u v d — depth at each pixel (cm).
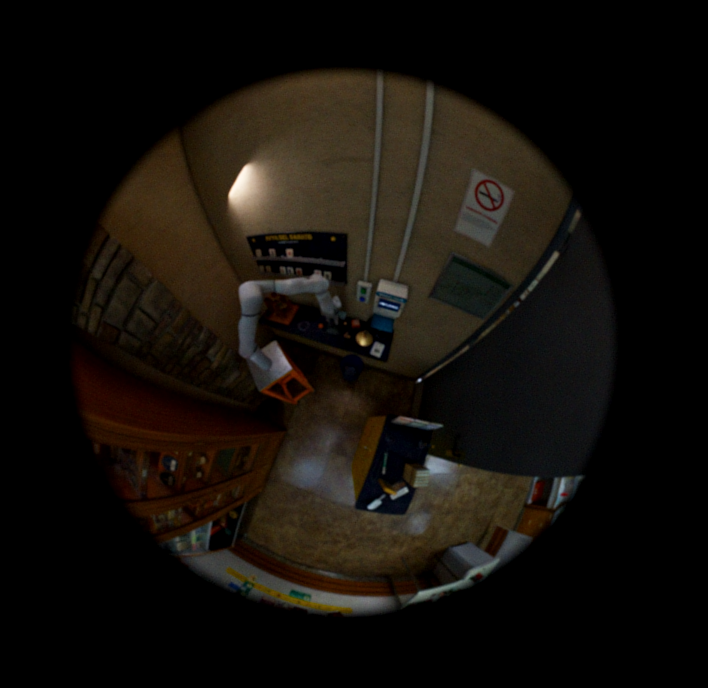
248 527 70.3
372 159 28.3
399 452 68.7
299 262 85.4
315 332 112.9
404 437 73.2
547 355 24.4
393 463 65.4
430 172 25.8
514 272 38.1
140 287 21.5
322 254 76.0
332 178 38.8
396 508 48.9
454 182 24.8
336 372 195.2
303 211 55.6
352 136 20.4
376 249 65.0
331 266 81.8
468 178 20.5
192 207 43.0
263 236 72.2
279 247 78.0
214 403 96.6
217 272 93.9
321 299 71.1
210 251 78.3
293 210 55.7
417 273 67.7
